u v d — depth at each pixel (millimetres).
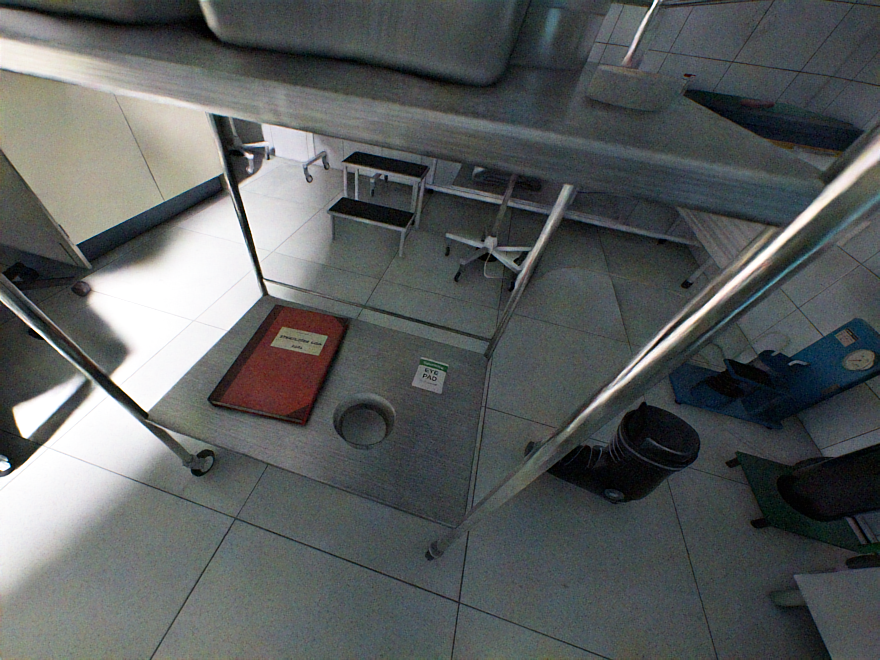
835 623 624
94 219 1284
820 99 1435
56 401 933
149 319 1183
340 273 1488
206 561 713
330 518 795
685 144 127
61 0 201
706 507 904
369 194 2107
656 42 1486
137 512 764
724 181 114
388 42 169
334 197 2029
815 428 1099
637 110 171
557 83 215
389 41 168
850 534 831
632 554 805
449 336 1273
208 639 630
